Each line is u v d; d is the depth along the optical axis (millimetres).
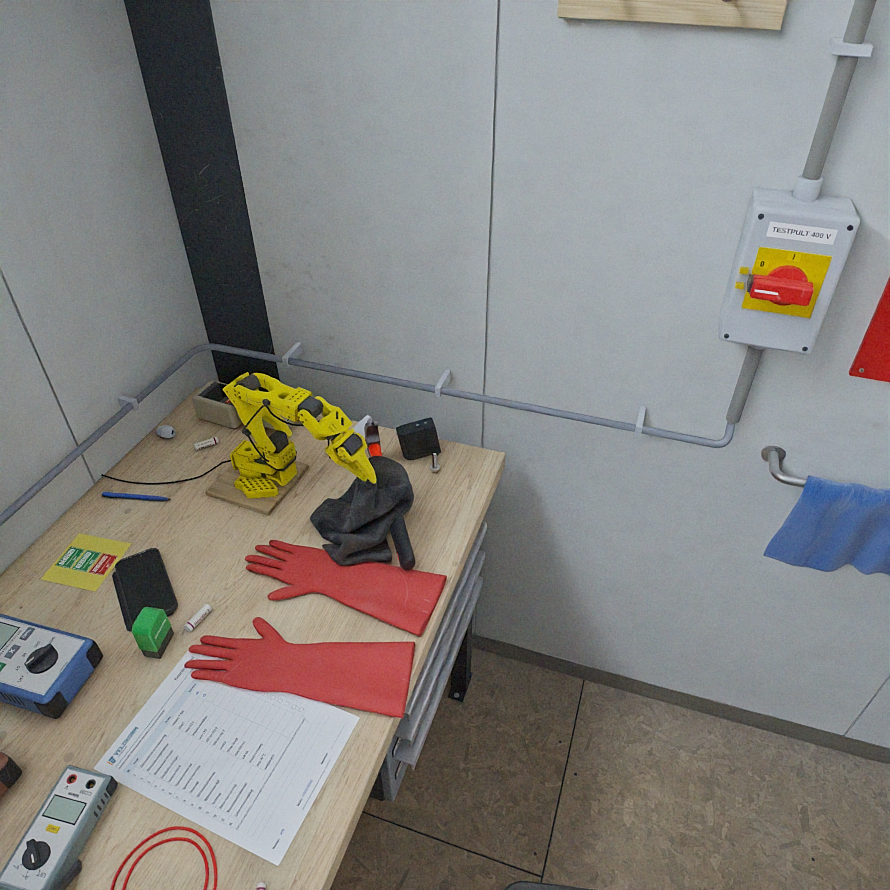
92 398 1288
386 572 1138
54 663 957
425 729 1230
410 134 1140
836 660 1559
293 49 1115
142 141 1271
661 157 1032
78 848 805
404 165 1177
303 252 1358
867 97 897
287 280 1414
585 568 1648
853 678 1577
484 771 1730
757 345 1066
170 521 1254
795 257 963
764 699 1728
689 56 939
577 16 939
